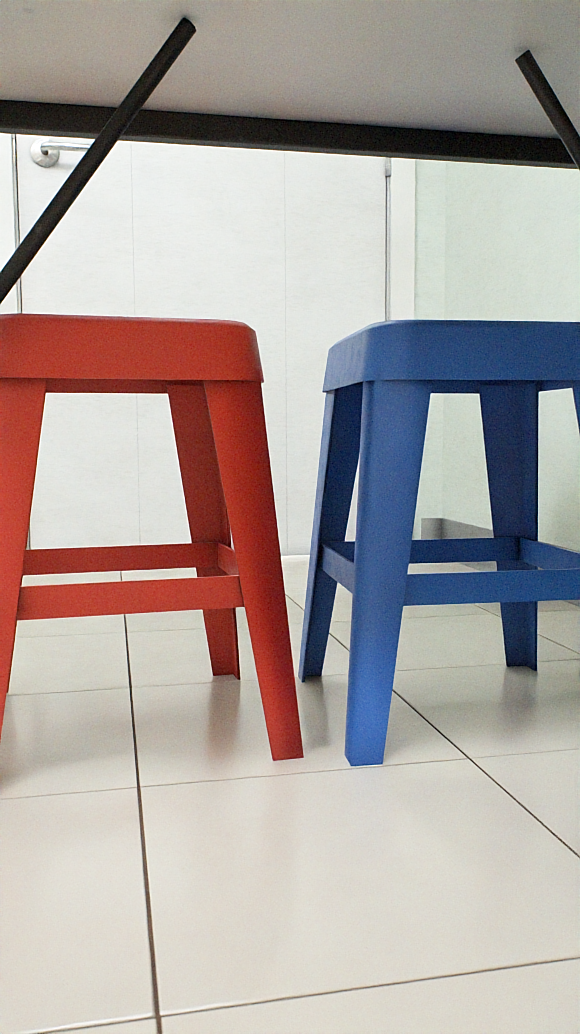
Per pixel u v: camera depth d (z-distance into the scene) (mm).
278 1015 490
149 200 2131
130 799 784
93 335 817
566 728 967
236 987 516
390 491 863
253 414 867
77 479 2157
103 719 1007
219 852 683
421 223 2275
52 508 2151
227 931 574
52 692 1116
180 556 1135
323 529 1147
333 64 870
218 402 857
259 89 932
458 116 1014
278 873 650
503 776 832
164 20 776
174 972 530
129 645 1363
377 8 757
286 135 1020
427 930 574
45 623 1528
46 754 896
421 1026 481
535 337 877
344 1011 494
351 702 874
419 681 1154
